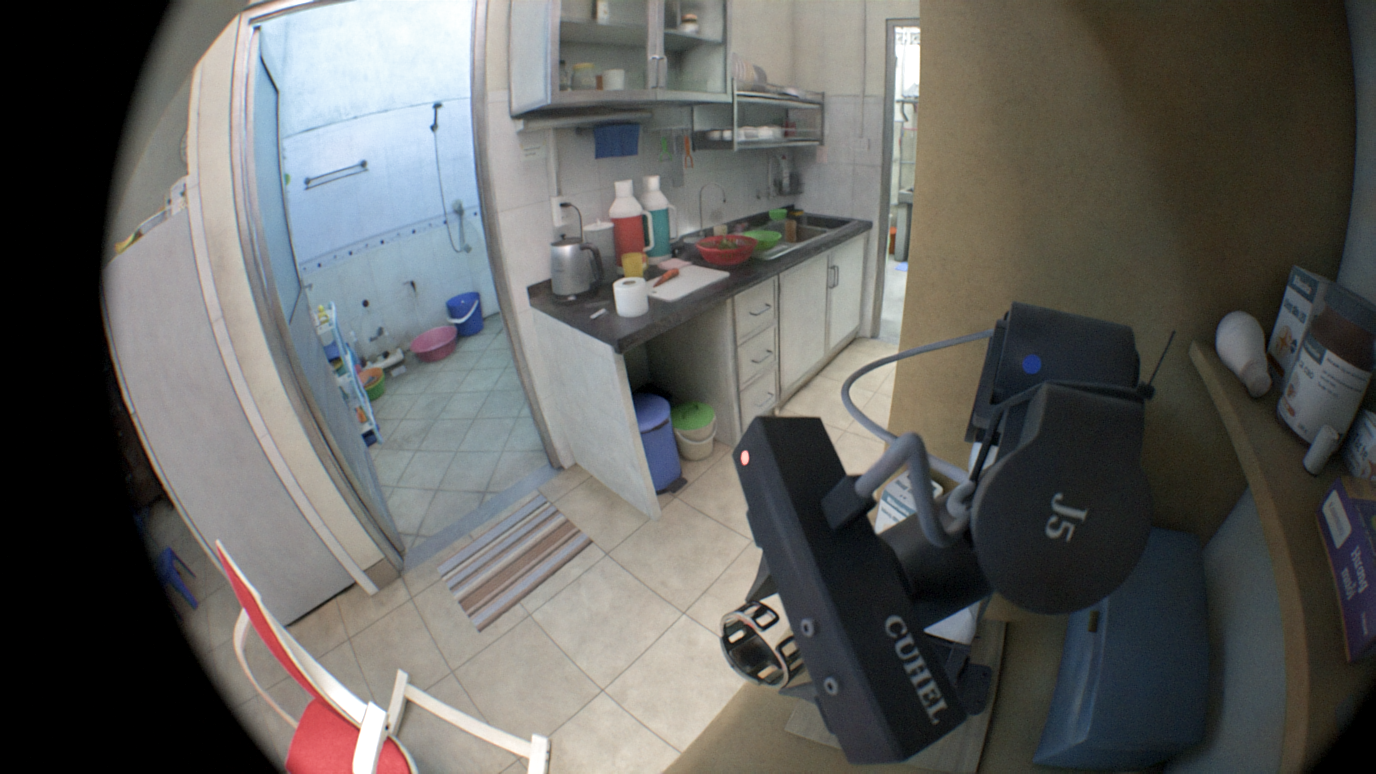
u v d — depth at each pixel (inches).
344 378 56.33
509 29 42.93
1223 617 9.69
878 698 3.11
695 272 67.89
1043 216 16.35
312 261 68.73
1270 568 8.07
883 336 121.56
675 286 61.95
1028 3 13.32
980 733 11.25
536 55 41.24
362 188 80.04
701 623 44.58
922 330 21.23
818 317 94.27
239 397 17.84
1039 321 7.27
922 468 4.14
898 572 5.34
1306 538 3.79
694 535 58.51
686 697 34.45
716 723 12.86
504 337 115.88
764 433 5.68
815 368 98.03
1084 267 16.01
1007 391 7.34
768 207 109.05
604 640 39.99
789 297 81.45
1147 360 15.37
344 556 29.73
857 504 4.51
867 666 3.42
